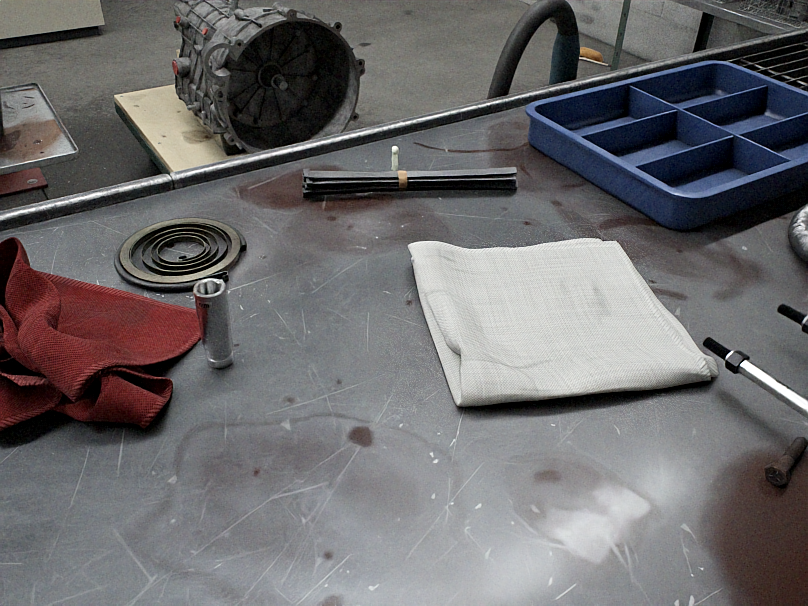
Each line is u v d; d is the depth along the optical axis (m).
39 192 2.471
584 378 0.499
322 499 0.431
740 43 1.056
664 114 0.798
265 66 2.072
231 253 0.617
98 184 2.523
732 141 0.760
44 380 0.463
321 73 2.182
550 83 0.964
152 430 0.470
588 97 0.829
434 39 3.782
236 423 0.477
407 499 0.433
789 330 0.565
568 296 0.582
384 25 3.941
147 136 2.364
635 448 0.468
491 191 0.725
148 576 0.390
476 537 0.414
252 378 0.510
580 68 3.503
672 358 0.514
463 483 0.443
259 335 0.546
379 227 0.668
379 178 0.704
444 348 0.530
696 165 0.749
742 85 0.898
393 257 0.630
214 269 0.599
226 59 1.895
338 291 0.591
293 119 2.216
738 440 0.475
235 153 2.277
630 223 0.682
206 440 0.465
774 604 0.385
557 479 0.446
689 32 3.360
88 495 0.430
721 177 0.750
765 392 0.511
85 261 0.615
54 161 1.913
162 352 0.522
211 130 2.197
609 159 0.698
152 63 3.425
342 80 2.135
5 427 0.452
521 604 0.382
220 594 0.383
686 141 0.808
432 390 0.505
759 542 0.415
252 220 0.672
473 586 0.390
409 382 0.510
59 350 0.458
